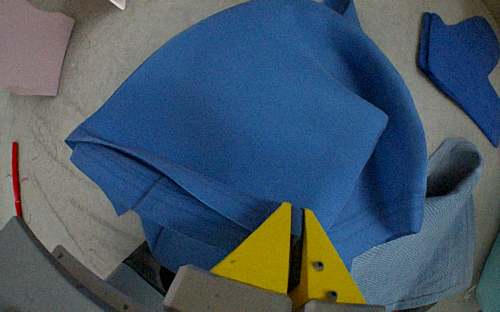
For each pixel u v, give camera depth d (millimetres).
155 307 88
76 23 120
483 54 109
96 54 124
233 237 72
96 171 86
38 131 133
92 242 143
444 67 110
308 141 80
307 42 91
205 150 102
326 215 83
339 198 83
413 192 76
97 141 84
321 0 118
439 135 126
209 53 87
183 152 111
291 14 86
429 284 124
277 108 79
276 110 79
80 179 136
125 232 140
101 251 144
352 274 112
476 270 144
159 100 108
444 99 122
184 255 104
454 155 120
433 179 128
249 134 86
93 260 146
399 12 115
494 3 87
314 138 79
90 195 137
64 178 137
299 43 86
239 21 82
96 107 129
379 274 126
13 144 126
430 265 133
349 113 76
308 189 84
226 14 86
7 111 131
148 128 115
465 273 103
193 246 103
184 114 102
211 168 104
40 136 133
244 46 80
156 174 94
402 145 83
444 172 126
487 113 116
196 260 98
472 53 109
